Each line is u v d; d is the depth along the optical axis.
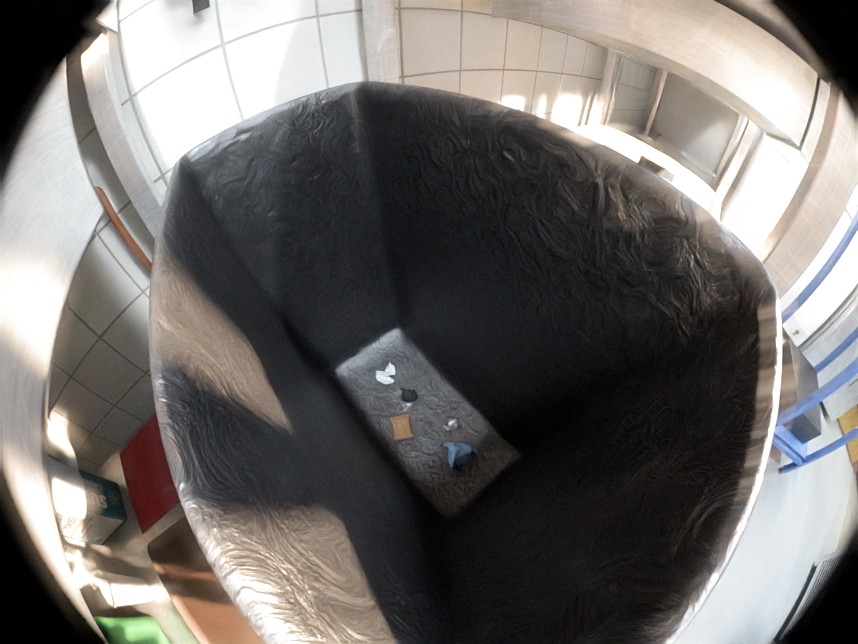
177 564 0.239
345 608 0.054
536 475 0.329
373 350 0.732
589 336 0.259
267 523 0.062
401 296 0.640
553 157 0.183
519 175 0.218
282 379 0.219
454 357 0.599
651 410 0.166
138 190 0.193
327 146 0.330
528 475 0.374
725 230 0.109
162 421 0.052
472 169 0.255
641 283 0.182
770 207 0.585
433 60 0.411
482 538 0.244
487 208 0.273
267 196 0.319
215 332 0.125
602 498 0.127
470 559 0.198
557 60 0.572
